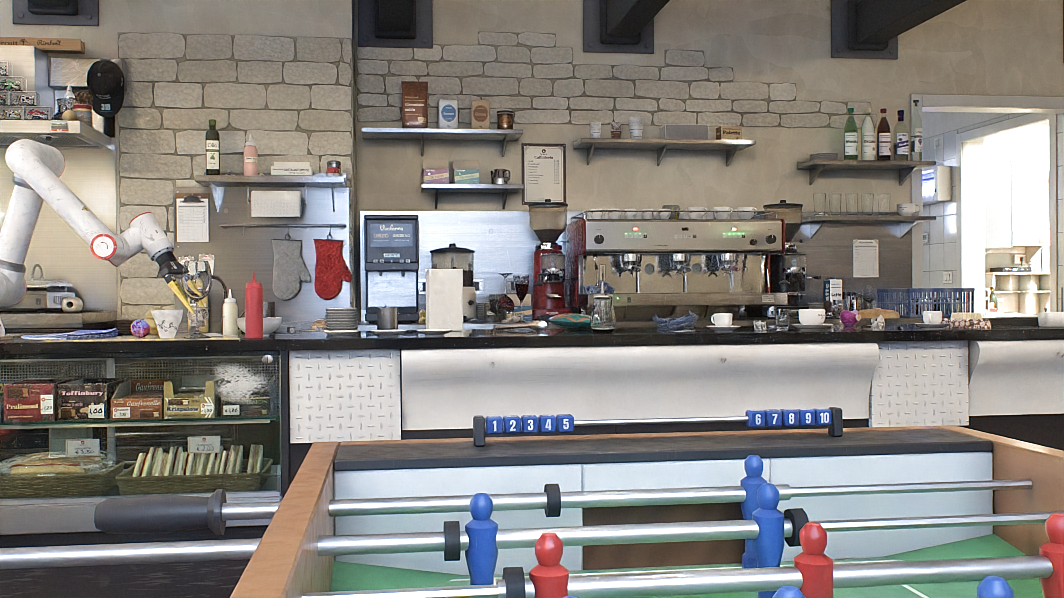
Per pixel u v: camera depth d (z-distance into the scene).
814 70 5.729
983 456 1.106
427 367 3.134
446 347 3.157
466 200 5.481
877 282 5.774
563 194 5.544
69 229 4.928
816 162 5.474
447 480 1.031
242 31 5.032
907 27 5.358
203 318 3.204
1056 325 3.541
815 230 5.648
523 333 3.367
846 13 5.737
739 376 3.297
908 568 0.715
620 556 1.157
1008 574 0.723
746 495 0.998
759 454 1.073
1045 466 1.019
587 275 5.233
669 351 3.229
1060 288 6.189
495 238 5.491
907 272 5.797
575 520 1.048
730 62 5.666
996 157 9.573
